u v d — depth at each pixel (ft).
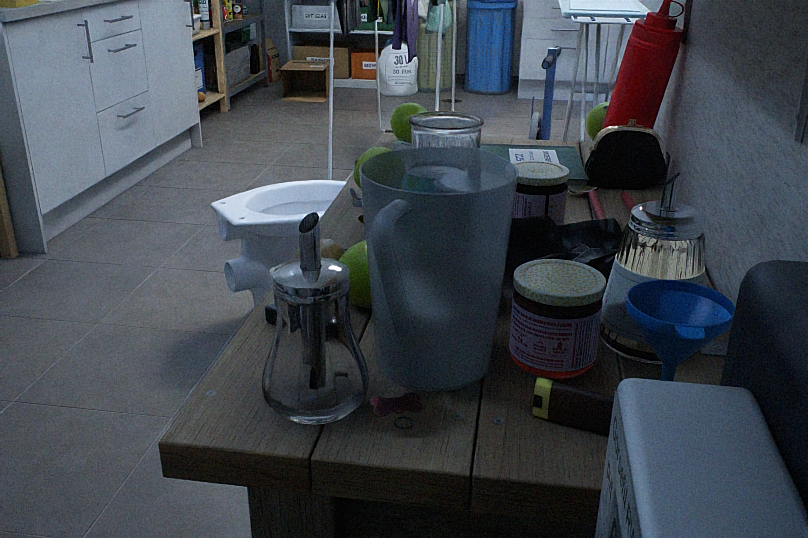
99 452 6.358
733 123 2.607
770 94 2.234
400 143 4.027
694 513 0.808
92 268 9.662
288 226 7.619
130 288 9.155
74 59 10.378
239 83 18.247
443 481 1.713
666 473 0.866
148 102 12.501
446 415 1.897
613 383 2.036
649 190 3.494
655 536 0.781
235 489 5.964
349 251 2.344
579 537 1.923
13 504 5.789
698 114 3.140
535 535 1.941
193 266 9.748
